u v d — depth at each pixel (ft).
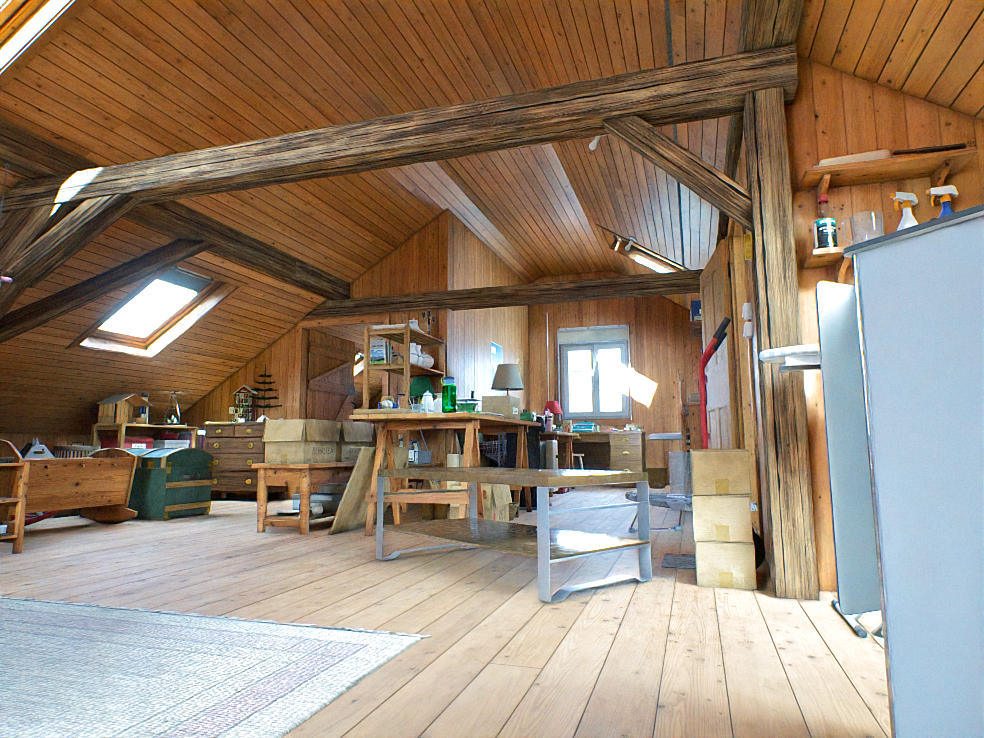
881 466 3.231
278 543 12.126
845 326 3.780
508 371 23.443
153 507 16.151
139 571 9.435
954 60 7.393
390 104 16.077
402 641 5.910
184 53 12.101
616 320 30.892
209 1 11.516
